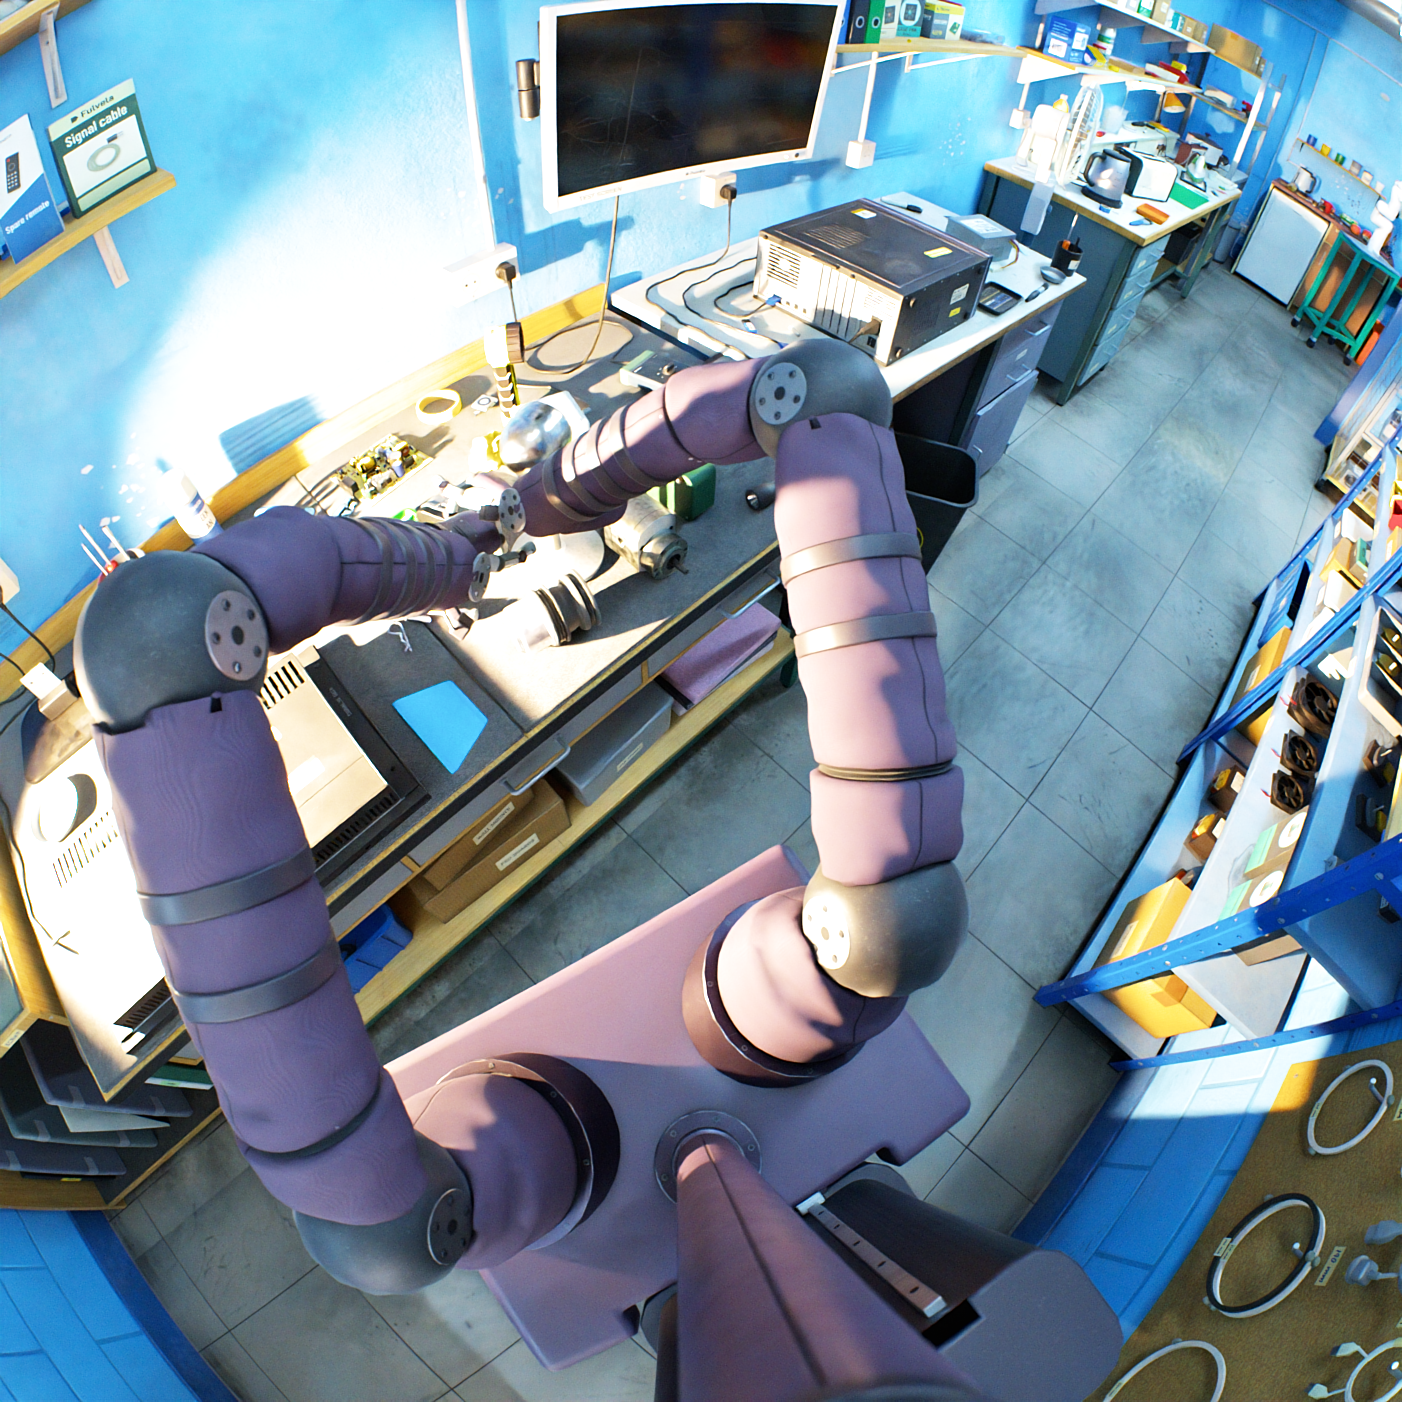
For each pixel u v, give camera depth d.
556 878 1.644
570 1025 0.579
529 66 0.787
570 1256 0.479
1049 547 2.273
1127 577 2.233
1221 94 2.733
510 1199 0.399
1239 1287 0.586
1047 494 2.413
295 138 0.771
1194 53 2.651
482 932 1.567
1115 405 2.776
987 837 1.742
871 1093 0.559
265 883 0.282
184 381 0.917
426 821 0.884
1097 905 1.656
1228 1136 0.913
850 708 0.425
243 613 0.289
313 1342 1.037
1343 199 3.145
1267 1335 0.461
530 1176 0.414
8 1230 0.710
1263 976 1.043
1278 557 2.376
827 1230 0.439
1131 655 2.063
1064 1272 0.237
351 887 0.832
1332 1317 0.389
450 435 1.241
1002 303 1.576
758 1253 0.149
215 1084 0.282
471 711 0.951
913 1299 0.255
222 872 0.268
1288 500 2.585
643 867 1.669
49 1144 0.900
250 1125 0.274
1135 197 2.223
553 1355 0.432
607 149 0.811
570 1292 0.463
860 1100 0.556
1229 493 2.546
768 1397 0.072
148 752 0.250
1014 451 2.525
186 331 0.864
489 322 1.323
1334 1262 0.466
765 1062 0.524
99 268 0.675
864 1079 0.566
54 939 0.694
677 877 1.661
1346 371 3.506
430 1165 0.355
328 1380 0.989
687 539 1.126
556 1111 0.497
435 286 1.170
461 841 1.205
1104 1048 1.473
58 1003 0.715
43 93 0.389
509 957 1.542
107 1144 0.981
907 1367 0.073
